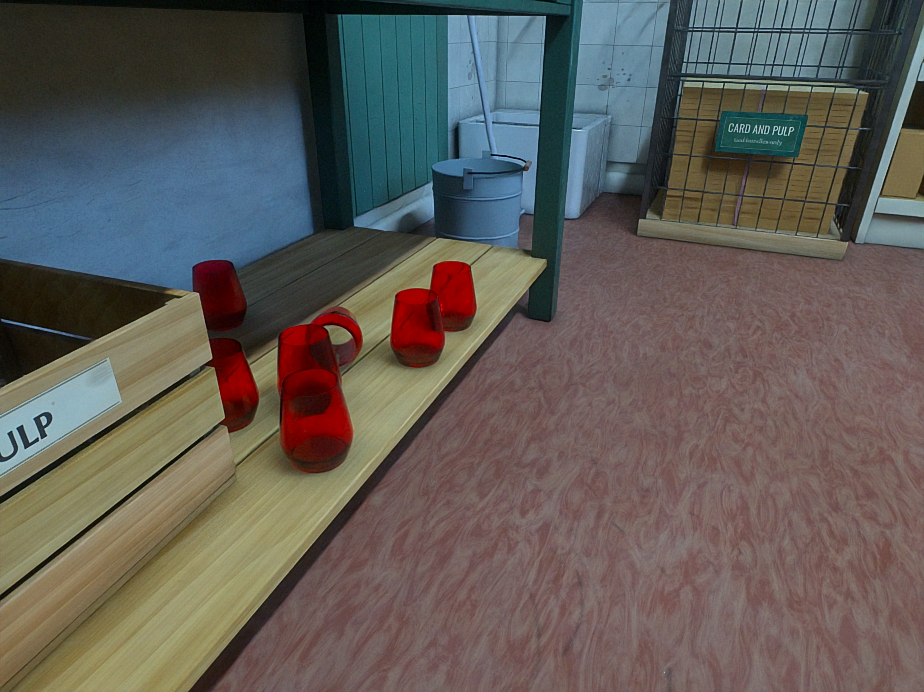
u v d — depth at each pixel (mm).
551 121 1291
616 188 2677
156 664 516
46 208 974
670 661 699
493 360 1324
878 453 1048
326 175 1554
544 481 973
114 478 553
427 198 2243
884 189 2015
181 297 609
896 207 1994
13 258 942
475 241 1837
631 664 695
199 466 657
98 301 654
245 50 1304
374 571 809
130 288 628
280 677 676
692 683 676
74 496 516
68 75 968
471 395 1197
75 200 1016
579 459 1024
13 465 461
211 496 687
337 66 1457
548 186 1353
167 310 578
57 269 666
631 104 2519
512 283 1292
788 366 1316
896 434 1098
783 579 805
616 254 1955
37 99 932
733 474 994
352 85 1673
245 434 806
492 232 1832
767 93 1852
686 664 696
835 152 1865
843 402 1191
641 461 1021
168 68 1136
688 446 1059
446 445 1054
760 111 1881
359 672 682
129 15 1045
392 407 867
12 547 472
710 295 1662
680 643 719
